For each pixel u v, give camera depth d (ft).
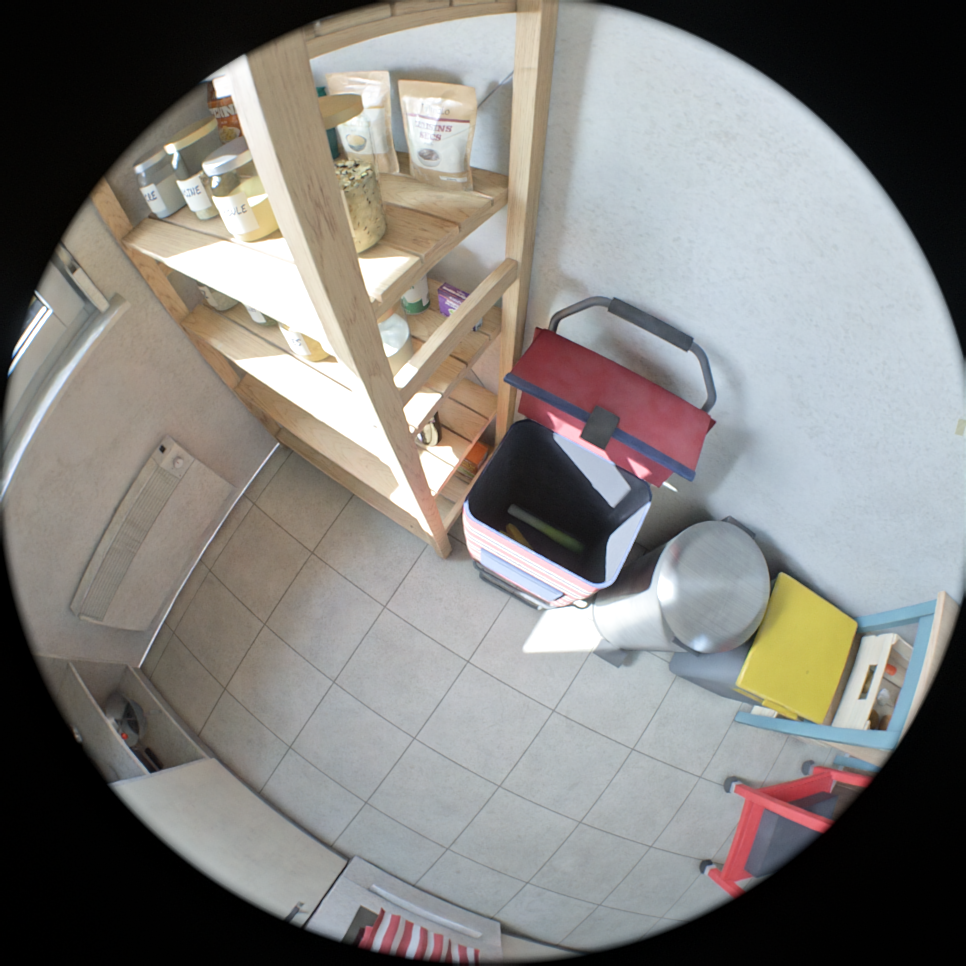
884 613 2.548
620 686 4.264
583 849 3.501
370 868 3.148
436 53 1.233
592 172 1.551
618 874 3.318
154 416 3.159
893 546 2.055
